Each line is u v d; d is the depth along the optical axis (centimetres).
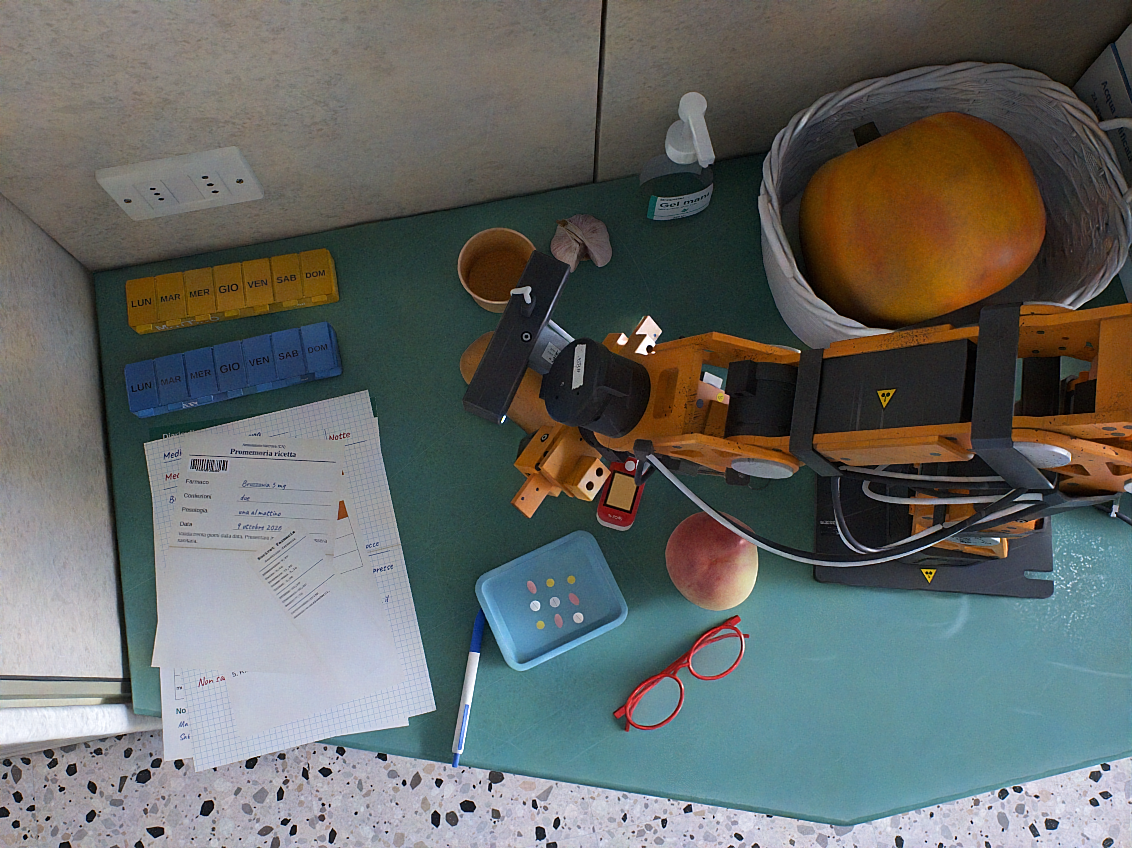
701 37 83.5
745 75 90.3
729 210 102.6
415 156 92.6
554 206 102.6
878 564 93.1
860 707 91.2
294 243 101.7
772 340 99.3
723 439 68.1
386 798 154.7
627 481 92.5
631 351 85.3
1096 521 95.2
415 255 101.4
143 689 91.5
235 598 92.9
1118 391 52.3
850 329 86.4
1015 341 56.6
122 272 100.9
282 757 156.0
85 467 92.4
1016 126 97.4
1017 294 99.7
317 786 155.1
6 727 72.0
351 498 95.4
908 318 87.3
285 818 154.0
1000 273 83.6
